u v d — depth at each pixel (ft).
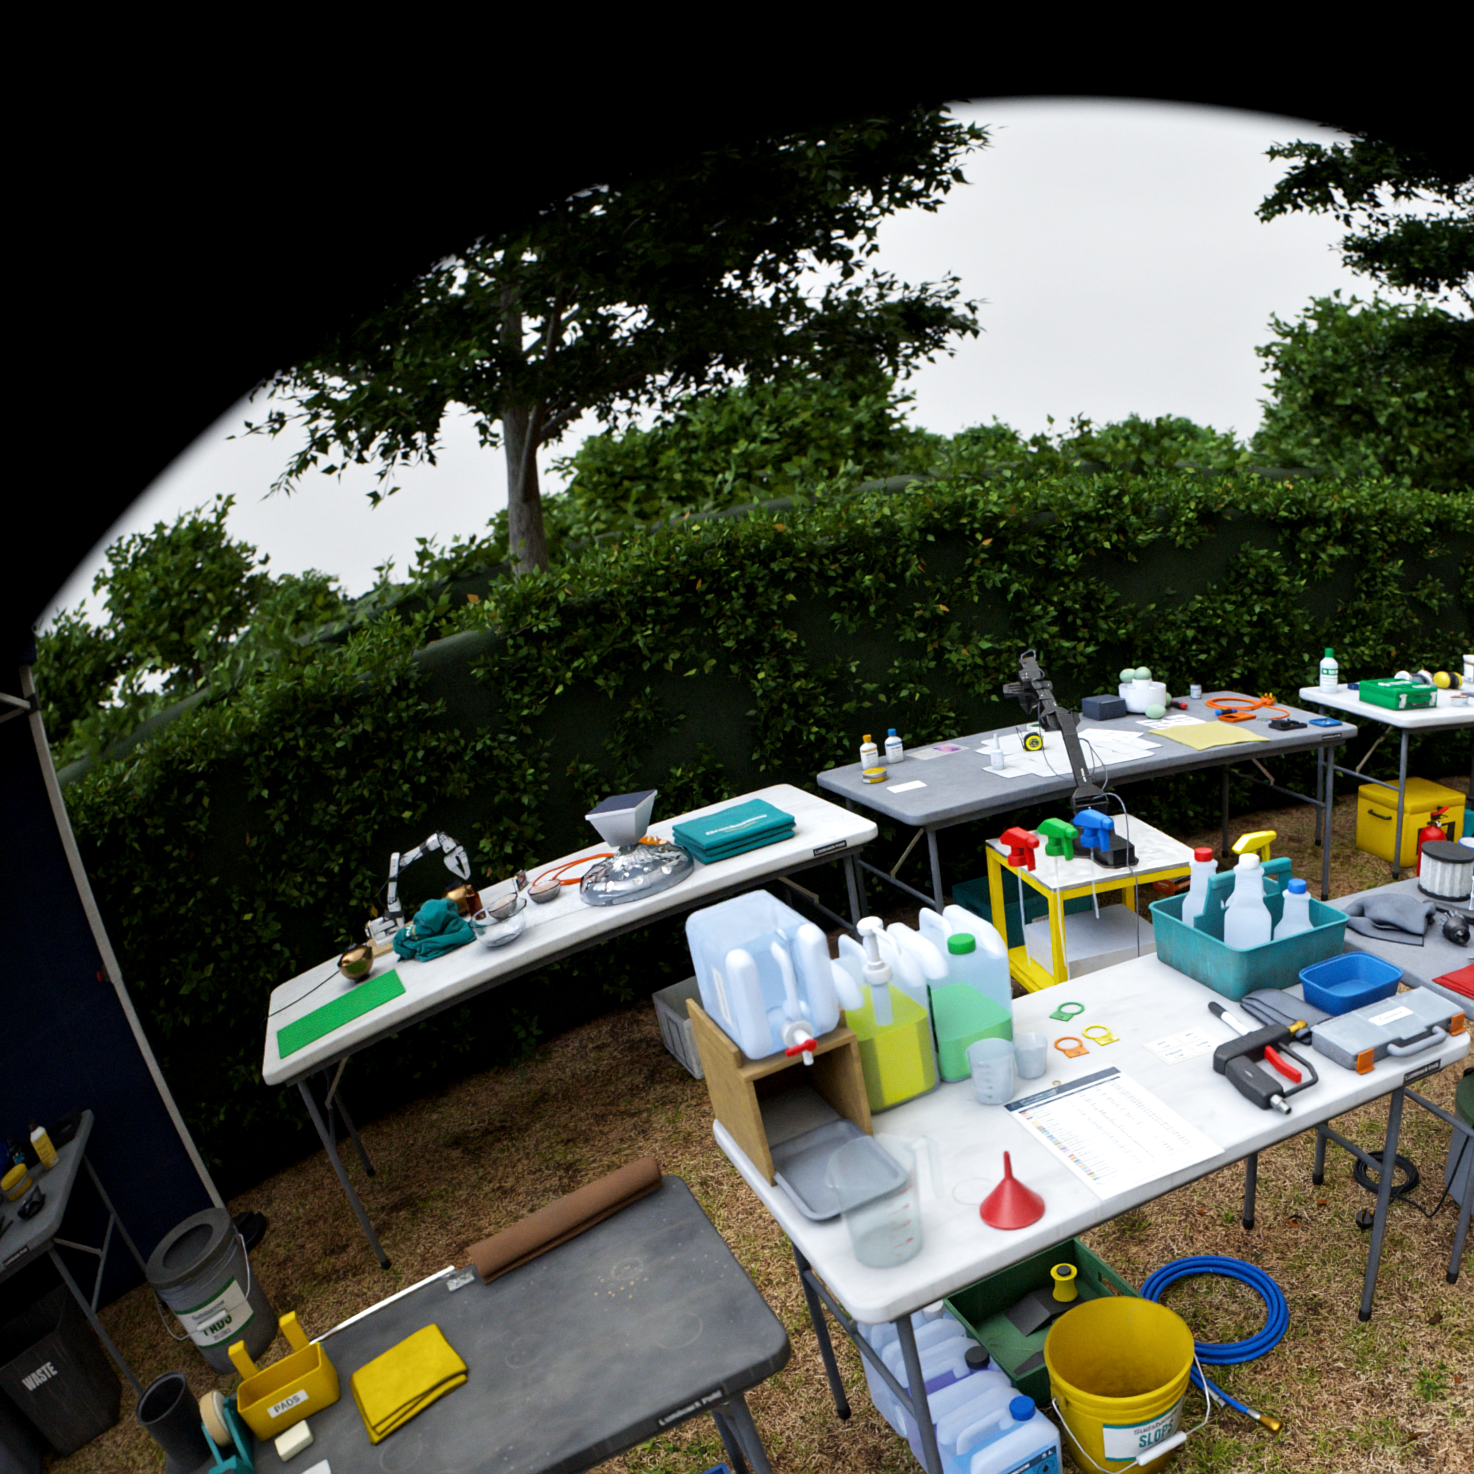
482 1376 4.729
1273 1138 5.752
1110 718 12.020
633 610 9.353
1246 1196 8.678
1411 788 14.232
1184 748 10.930
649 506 51.819
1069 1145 5.640
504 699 9.292
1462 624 15.547
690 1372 4.672
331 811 8.480
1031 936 10.741
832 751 11.713
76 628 103.428
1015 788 10.046
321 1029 7.803
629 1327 4.895
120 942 7.987
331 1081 9.465
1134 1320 7.204
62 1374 7.357
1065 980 9.949
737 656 10.477
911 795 10.119
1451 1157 8.514
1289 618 13.603
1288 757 15.348
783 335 31.383
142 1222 9.080
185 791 7.595
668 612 9.416
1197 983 6.838
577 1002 12.016
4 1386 6.913
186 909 8.125
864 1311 4.920
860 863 11.726
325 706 8.051
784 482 56.372
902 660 11.347
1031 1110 5.883
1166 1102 5.882
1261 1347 7.949
